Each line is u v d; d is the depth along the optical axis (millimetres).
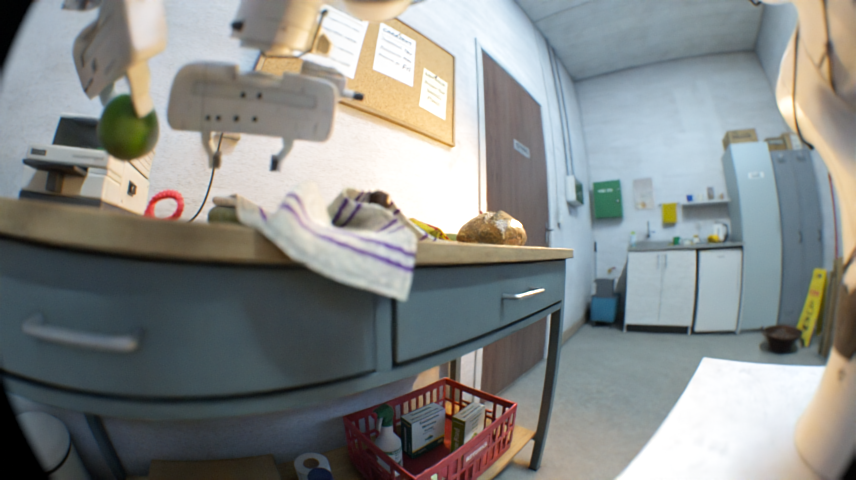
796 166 943
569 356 1807
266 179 584
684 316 1760
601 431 828
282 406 191
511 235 581
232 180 516
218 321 159
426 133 993
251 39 154
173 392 112
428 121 1012
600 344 1974
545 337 1837
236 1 439
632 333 2116
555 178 2109
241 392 161
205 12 376
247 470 285
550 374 721
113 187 160
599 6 1835
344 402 685
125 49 58
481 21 1451
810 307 601
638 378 1231
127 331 92
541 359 1789
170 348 121
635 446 653
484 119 1327
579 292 2562
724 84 1732
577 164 2758
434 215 1033
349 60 746
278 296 204
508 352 1416
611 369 1450
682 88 2182
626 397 1057
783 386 88
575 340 2170
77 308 55
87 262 70
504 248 454
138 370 92
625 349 1755
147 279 115
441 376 1008
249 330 179
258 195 568
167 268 131
